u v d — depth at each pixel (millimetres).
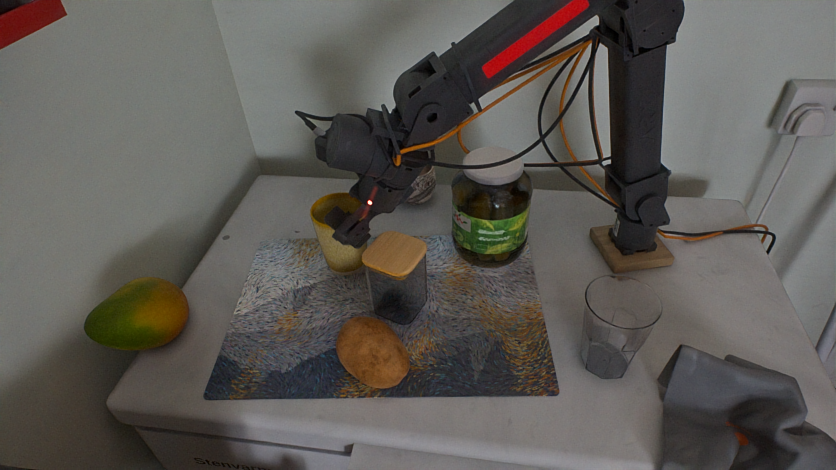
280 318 758
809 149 955
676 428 596
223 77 1001
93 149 698
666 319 728
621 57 586
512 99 978
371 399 654
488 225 747
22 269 607
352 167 593
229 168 1045
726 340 697
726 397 584
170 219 869
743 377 560
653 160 690
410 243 705
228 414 650
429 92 552
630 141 662
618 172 723
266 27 962
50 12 458
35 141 612
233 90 1041
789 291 1174
